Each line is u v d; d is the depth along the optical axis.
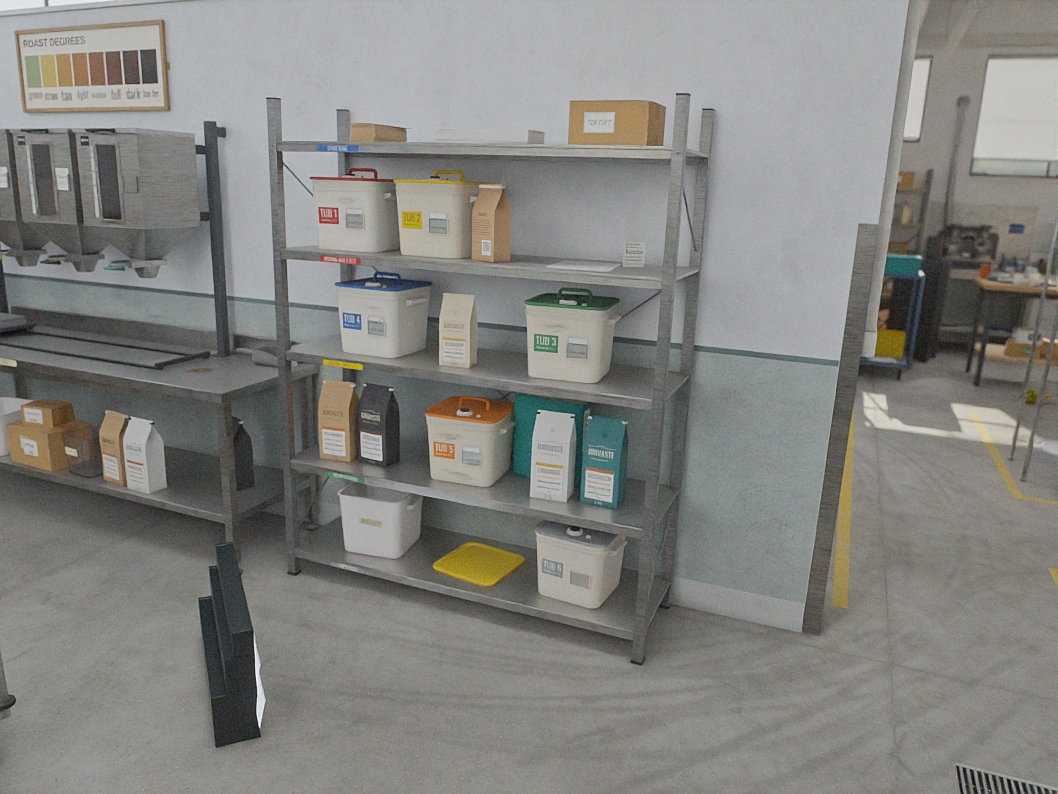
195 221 3.343
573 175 2.857
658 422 2.465
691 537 3.002
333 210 2.831
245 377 3.193
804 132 2.536
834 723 2.416
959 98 8.633
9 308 4.192
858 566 3.469
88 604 2.922
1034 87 8.411
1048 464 4.945
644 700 2.499
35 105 3.774
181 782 2.077
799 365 2.707
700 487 2.943
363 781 2.111
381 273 2.984
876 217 2.512
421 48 2.968
